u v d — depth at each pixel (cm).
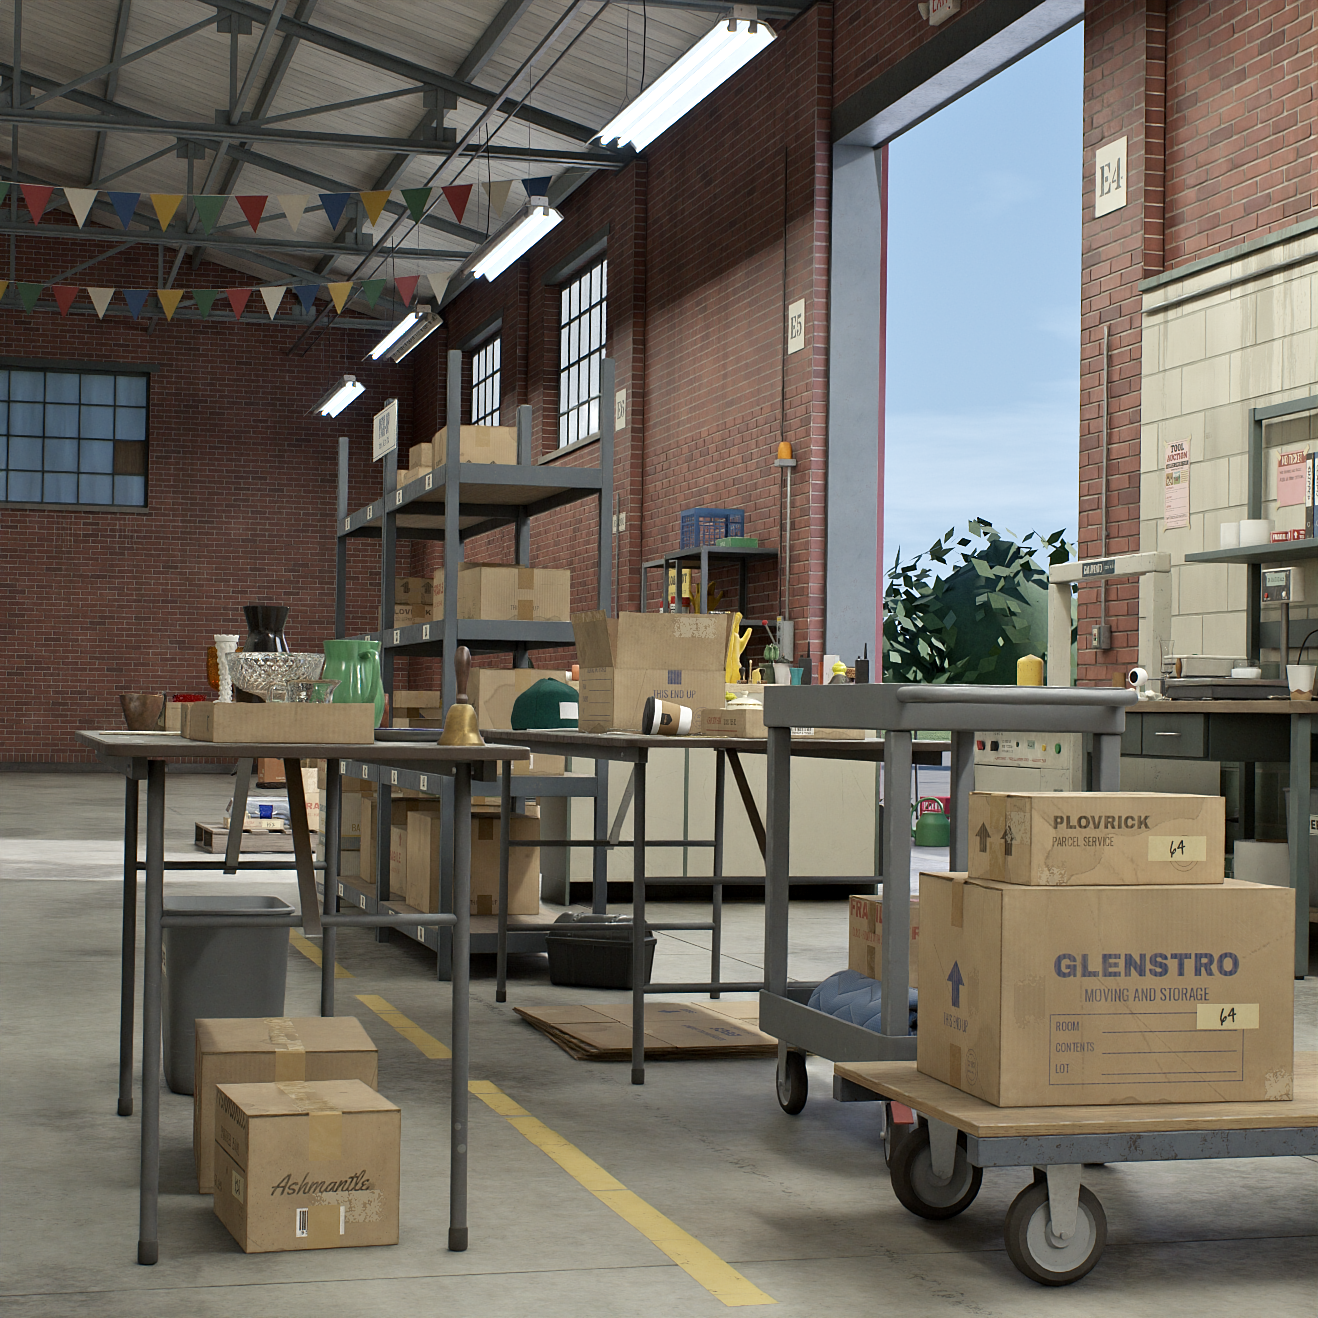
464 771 360.5
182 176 2496.3
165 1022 509.4
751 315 1605.4
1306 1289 341.0
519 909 781.0
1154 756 845.4
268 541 2890.5
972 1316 322.8
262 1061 398.0
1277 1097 355.4
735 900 1038.4
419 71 1858.4
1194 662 883.4
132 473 2866.3
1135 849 357.6
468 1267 346.7
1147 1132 337.6
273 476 2893.2
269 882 1103.2
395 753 345.1
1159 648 933.0
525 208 1545.3
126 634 2845.5
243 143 2257.5
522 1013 615.8
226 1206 369.7
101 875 1132.0
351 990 685.3
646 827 1003.7
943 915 369.5
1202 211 1000.3
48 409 2842.5
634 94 1827.2
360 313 2923.8
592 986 700.7
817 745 513.8
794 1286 338.2
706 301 1709.9
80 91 2211.6
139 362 2854.7
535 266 2269.8
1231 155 978.3
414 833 803.1
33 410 2838.0
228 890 1051.4
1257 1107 349.5
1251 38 963.4
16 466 2831.9
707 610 1648.0
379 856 828.8
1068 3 1159.5
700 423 1718.5
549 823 1025.7
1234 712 781.4
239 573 2880.9
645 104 1258.8
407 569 2933.3
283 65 1953.8
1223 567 955.9
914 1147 382.0
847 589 1448.6
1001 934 346.2
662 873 1005.1
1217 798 362.5
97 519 2839.1
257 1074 397.8
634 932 521.4
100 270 2844.8
